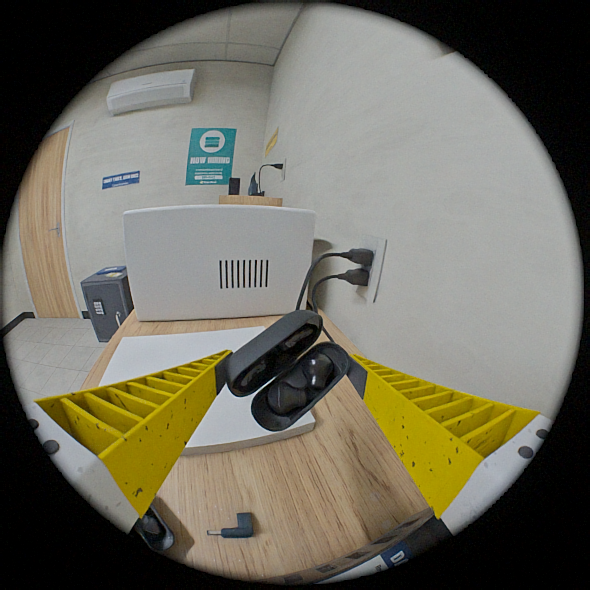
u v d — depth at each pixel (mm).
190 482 113
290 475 140
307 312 108
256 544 67
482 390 138
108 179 1036
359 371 92
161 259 329
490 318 141
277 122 943
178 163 1238
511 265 114
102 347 1089
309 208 596
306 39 415
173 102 945
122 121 851
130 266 309
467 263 169
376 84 223
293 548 66
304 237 406
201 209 321
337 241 454
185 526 68
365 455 159
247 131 1303
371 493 115
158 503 80
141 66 601
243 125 1268
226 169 1393
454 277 188
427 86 135
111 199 1122
